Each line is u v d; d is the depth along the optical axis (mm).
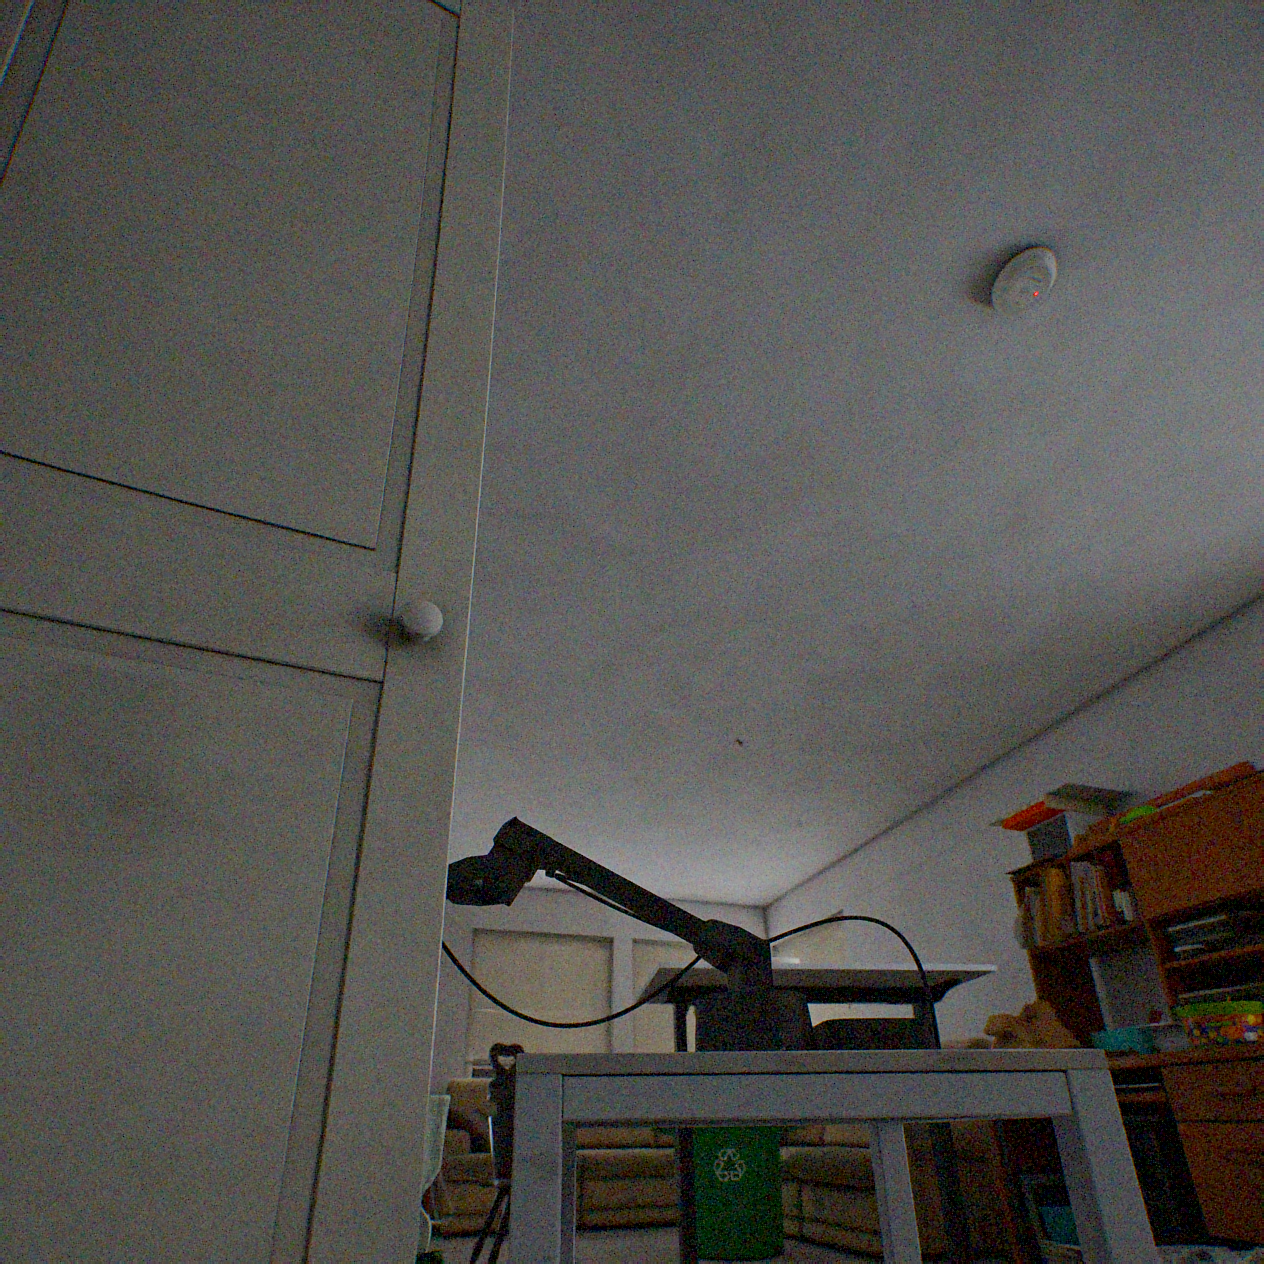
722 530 2510
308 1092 518
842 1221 3414
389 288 808
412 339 799
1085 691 3462
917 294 1823
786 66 1453
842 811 4713
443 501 735
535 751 3930
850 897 5350
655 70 1453
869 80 1475
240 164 788
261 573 636
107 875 517
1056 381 2040
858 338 1915
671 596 2815
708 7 1384
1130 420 2158
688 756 4005
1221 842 2558
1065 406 2109
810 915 5868
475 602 2830
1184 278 1822
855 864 5328
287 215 789
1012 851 3923
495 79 1002
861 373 2001
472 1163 4275
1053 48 1453
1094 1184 561
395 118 904
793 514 2449
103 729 549
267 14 878
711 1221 3343
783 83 1474
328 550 673
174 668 583
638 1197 4492
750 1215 3337
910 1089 581
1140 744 3280
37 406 617
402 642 663
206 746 571
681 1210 2461
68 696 548
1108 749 3429
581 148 1554
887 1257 951
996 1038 3049
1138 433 2198
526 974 5834
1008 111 1527
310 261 779
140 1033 492
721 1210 3342
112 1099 475
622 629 2995
